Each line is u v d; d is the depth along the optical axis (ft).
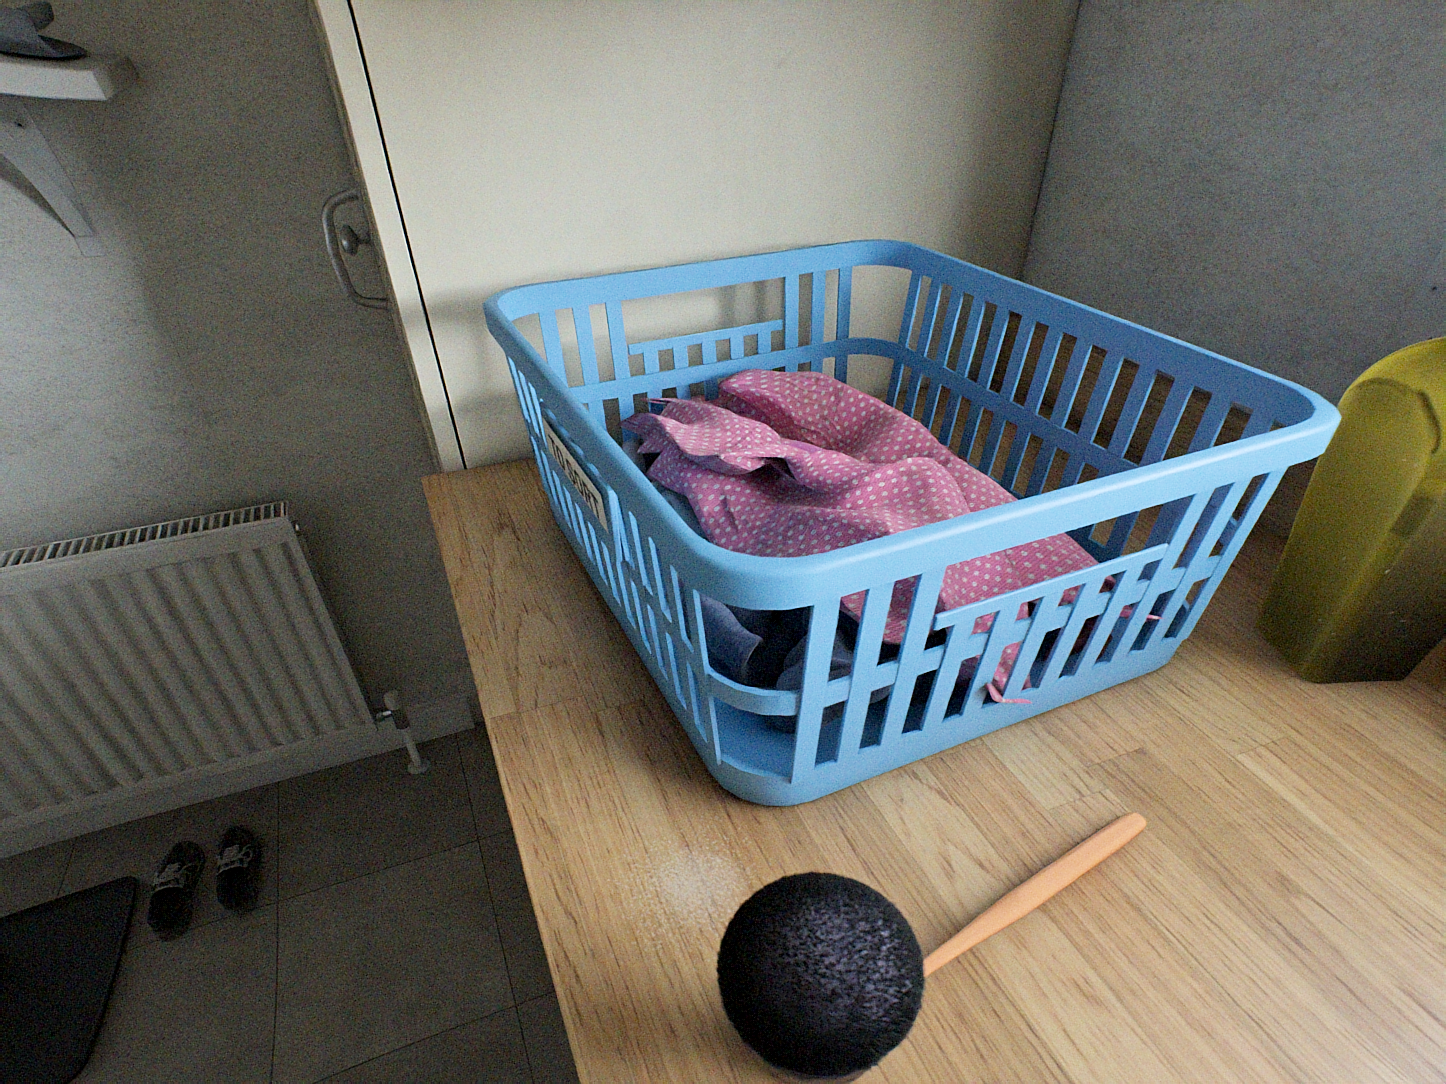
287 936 4.208
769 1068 1.020
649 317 2.483
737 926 1.019
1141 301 2.488
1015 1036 1.168
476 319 2.302
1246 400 1.589
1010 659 1.623
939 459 1.885
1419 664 1.789
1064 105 2.559
